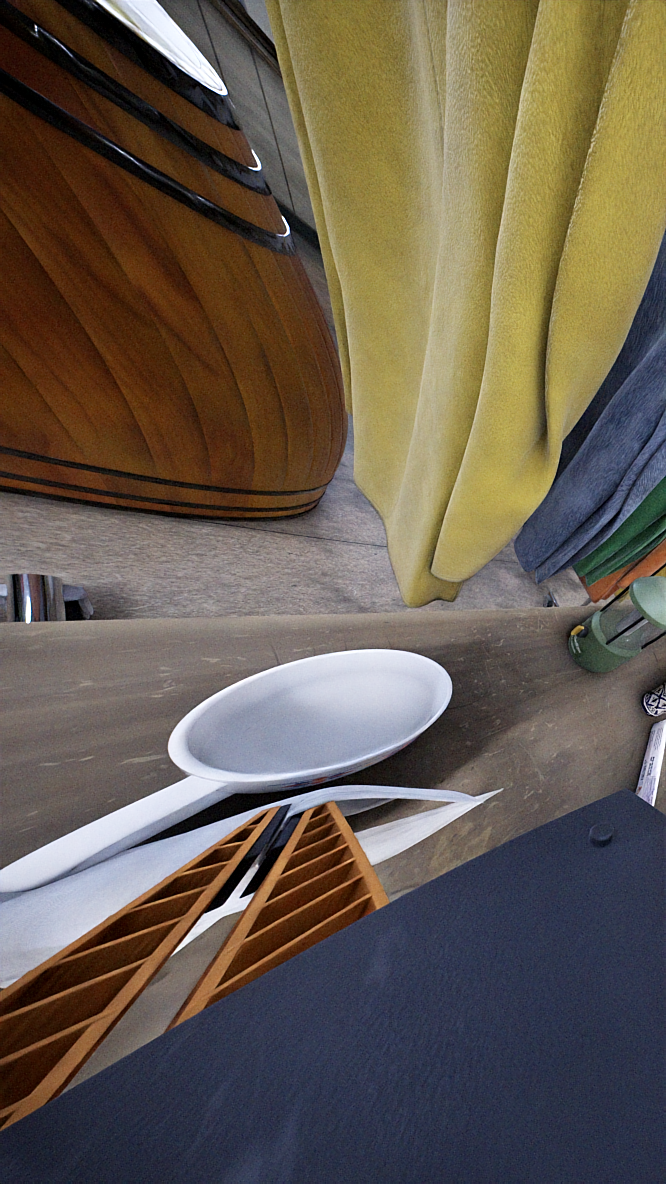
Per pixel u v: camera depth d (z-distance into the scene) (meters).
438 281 0.254
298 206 2.021
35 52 0.471
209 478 0.743
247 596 0.778
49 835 0.176
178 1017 0.058
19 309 0.533
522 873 0.054
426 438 0.322
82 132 0.492
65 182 0.498
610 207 0.179
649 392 0.339
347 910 0.067
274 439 0.724
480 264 0.222
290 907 0.073
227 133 0.565
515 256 0.193
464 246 0.226
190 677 0.217
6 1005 0.065
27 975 0.066
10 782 0.179
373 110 0.317
